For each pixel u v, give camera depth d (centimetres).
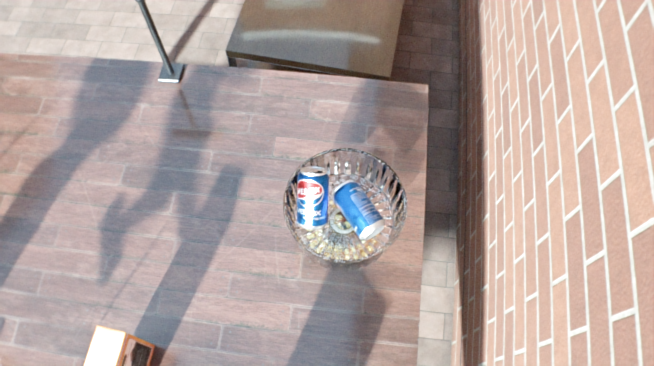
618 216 76.3
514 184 132.2
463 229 186.8
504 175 142.4
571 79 100.6
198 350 108.1
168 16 246.0
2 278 114.2
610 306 75.1
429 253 195.8
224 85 136.8
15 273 114.8
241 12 188.6
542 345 99.6
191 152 128.3
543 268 105.1
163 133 130.6
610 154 81.1
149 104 134.4
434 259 194.8
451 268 193.3
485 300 145.8
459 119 218.3
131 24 244.1
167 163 127.0
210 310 111.8
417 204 122.4
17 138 130.2
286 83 137.0
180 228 119.8
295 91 135.9
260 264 116.3
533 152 120.0
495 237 144.1
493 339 132.8
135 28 243.0
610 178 80.3
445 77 230.2
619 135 78.6
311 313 111.7
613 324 73.4
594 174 86.3
